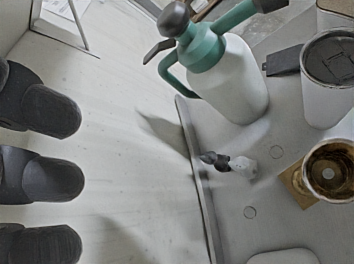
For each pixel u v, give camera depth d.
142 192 0.269
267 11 0.103
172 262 0.254
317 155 0.084
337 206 0.171
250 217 0.297
